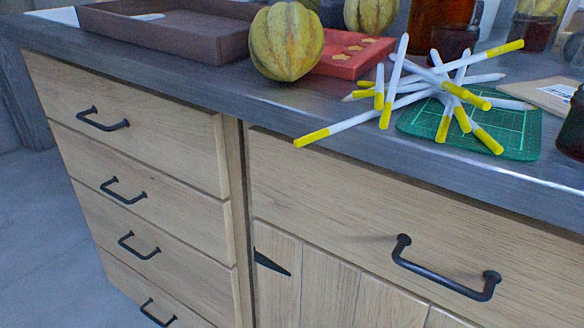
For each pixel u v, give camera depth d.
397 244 0.426
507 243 0.369
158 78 0.532
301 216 0.523
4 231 1.526
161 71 0.521
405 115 0.401
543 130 0.385
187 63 0.542
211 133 0.553
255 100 0.445
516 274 0.379
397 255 0.411
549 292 0.368
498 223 0.365
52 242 1.480
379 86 0.387
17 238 1.495
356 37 0.614
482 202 0.378
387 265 0.473
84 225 1.565
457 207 0.382
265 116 0.448
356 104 0.431
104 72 0.605
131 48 0.598
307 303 0.612
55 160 1.980
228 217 0.646
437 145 0.353
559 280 0.357
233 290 0.740
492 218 0.366
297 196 0.509
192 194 0.661
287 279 0.613
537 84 0.485
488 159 0.334
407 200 0.412
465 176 0.341
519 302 0.391
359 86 0.477
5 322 1.187
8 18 0.744
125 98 0.642
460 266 0.412
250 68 0.531
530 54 0.621
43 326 1.177
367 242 0.474
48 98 0.813
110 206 0.894
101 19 0.633
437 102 0.433
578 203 0.299
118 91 0.644
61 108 0.800
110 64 0.584
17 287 1.298
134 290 1.072
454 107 0.364
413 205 0.410
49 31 0.671
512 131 0.374
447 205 0.387
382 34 0.719
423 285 0.454
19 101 1.888
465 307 0.434
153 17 0.743
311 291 0.590
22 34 0.702
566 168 0.324
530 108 0.372
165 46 0.572
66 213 1.627
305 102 0.433
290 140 0.478
